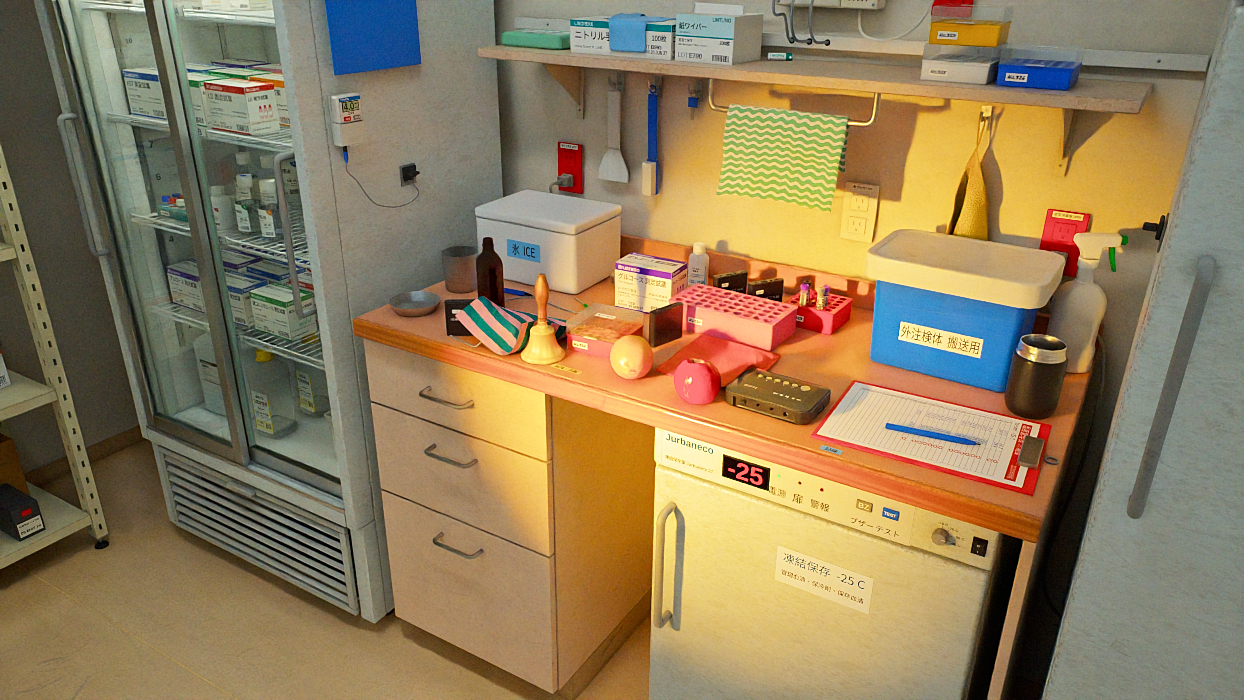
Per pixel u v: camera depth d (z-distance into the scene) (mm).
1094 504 1173
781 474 1424
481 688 2050
